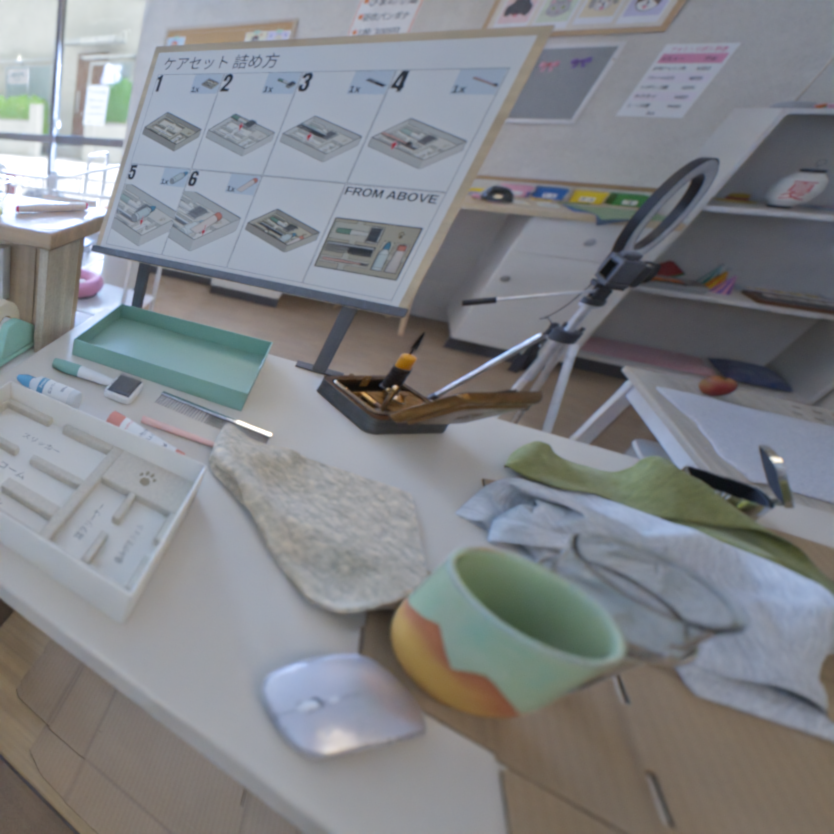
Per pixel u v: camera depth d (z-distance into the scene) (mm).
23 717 859
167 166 686
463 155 503
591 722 321
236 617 386
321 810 281
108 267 3076
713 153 1960
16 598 402
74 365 712
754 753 307
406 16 2418
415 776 296
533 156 2361
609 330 2454
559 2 2110
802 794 289
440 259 2737
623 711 327
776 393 2005
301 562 423
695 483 486
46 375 723
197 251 672
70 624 379
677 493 484
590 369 2333
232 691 337
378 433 603
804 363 2029
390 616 386
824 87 1823
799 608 362
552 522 440
